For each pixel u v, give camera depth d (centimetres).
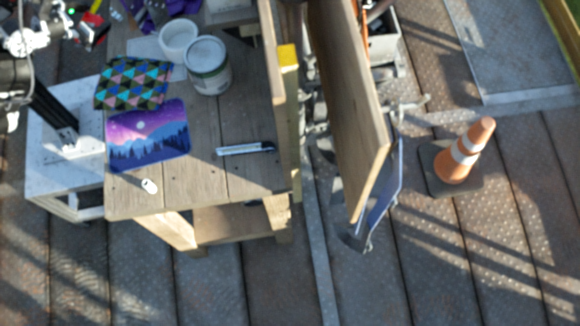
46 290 179.3
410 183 191.3
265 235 168.0
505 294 173.0
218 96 112.1
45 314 175.6
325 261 180.9
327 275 178.9
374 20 151.8
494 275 176.0
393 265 179.3
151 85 112.0
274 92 63.8
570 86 206.4
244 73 114.1
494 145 196.3
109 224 189.1
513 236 181.3
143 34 120.1
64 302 177.4
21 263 183.7
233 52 116.6
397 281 177.0
